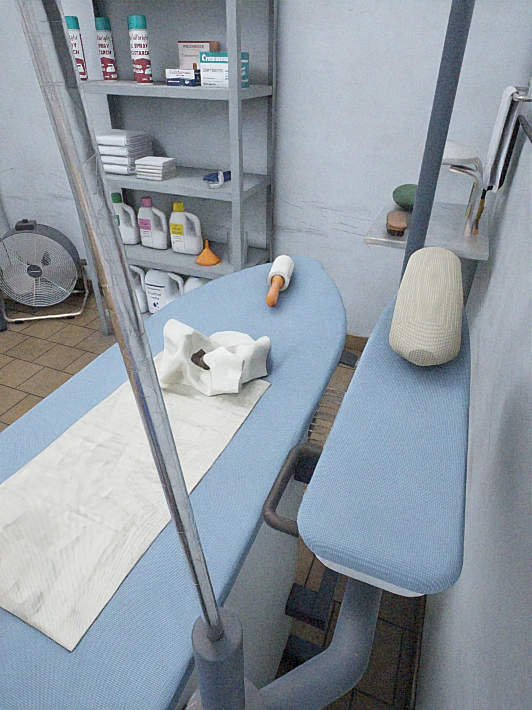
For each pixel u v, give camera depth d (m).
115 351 0.858
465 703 0.664
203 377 0.756
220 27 1.989
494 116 1.781
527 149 1.323
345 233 2.242
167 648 0.431
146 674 0.413
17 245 2.625
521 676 0.481
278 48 1.945
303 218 2.285
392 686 1.195
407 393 0.473
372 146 1.999
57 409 0.717
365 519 0.344
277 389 0.767
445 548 0.325
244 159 2.247
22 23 0.081
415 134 1.914
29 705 0.392
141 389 0.126
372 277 2.304
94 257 0.105
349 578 0.368
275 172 2.221
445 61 0.680
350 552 0.325
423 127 1.890
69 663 0.420
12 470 0.612
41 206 2.903
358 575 0.349
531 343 0.760
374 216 2.148
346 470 0.385
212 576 0.491
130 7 2.089
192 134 2.283
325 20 1.831
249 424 0.693
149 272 2.435
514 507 0.644
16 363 2.410
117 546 0.518
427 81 1.806
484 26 1.658
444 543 0.328
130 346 0.118
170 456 0.142
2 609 0.460
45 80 0.085
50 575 0.488
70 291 2.842
